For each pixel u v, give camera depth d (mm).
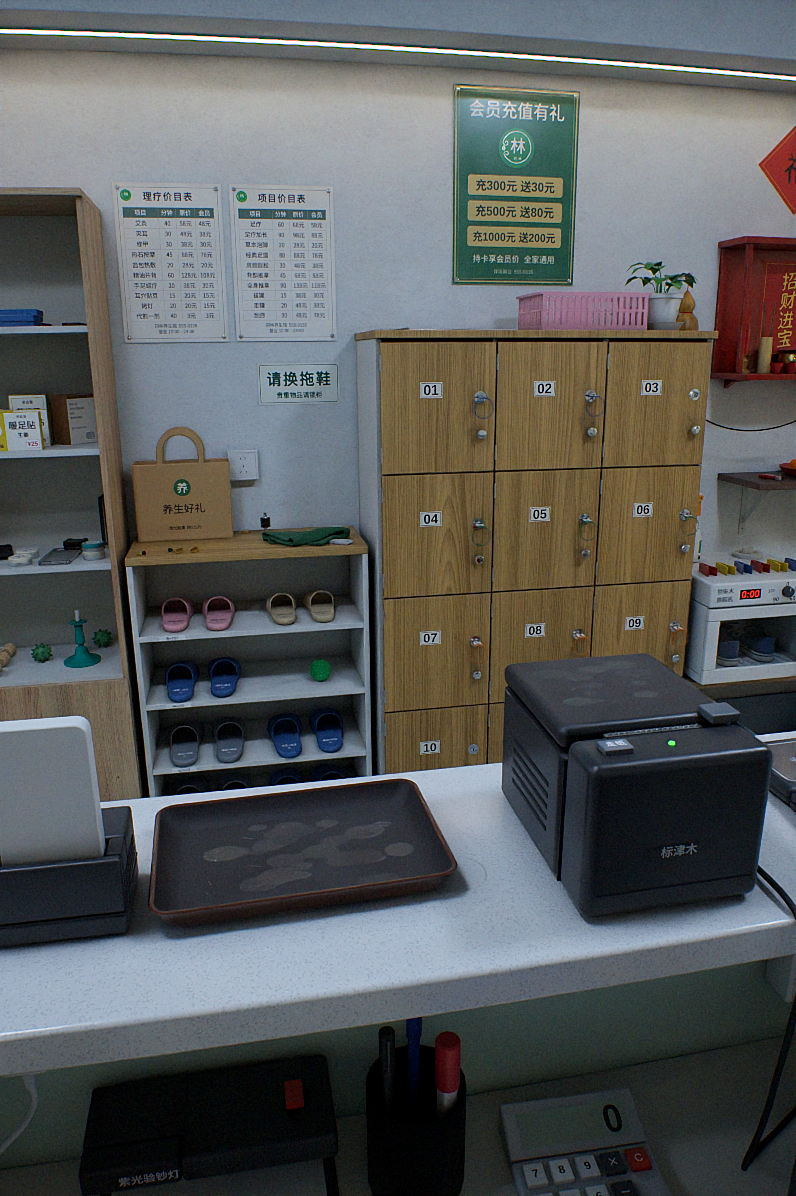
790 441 2800
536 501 2297
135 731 2329
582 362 2215
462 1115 634
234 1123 624
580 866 537
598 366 2226
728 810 538
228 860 609
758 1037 806
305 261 2348
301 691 2392
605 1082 763
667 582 2445
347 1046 711
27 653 2425
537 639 2413
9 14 1858
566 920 549
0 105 2103
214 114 2205
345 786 685
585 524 2342
